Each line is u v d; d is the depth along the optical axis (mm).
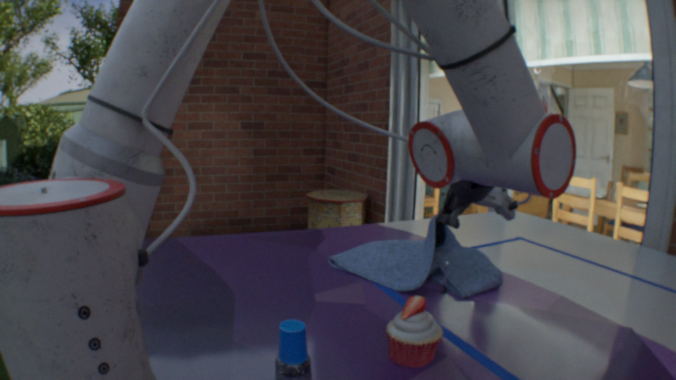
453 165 398
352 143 2942
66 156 274
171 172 3033
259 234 950
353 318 533
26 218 145
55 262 157
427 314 426
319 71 3370
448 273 658
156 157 330
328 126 3397
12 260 143
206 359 406
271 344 454
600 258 746
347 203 2475
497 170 345
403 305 575
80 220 169
